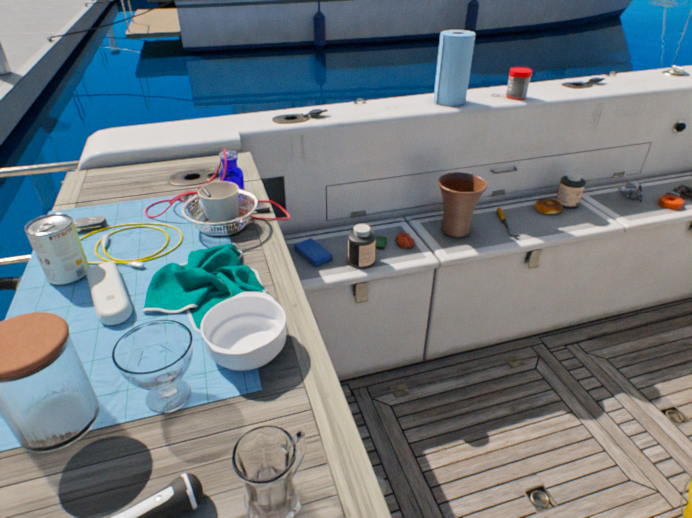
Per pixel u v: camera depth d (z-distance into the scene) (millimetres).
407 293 1624
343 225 1755
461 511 1369
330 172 1622
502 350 1894
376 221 1773
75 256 880
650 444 1547
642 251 1883
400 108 1656
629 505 1383
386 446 1541
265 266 946
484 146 1751
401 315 1674
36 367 538
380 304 1615
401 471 1470
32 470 588
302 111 1628
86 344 766
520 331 1929
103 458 602
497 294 1765
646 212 1829
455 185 1676
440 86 1656
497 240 1663
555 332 1979
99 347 760
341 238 1673
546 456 1512
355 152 1609
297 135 1517
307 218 1693
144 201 1170
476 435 1575
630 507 1378
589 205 1877
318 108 1655
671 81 1954
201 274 854
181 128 1488
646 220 1780
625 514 1362
